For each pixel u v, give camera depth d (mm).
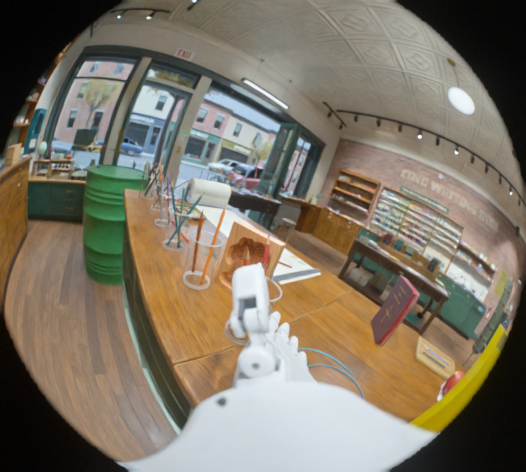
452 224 2954
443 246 3053
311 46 1766
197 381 194
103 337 827
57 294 819
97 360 656
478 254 2305
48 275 873
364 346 353
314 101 3784
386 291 2274
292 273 597
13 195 475
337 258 4325
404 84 1574
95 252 1124
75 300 911
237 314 92
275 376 76
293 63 2439
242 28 1656
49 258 1014
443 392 164
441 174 3109
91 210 1021
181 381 188
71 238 1448
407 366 290
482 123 743
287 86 3354
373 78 1905
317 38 1528
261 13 1221
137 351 804
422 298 3065
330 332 380
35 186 1068
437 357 304
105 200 1030
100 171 1048
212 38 1962
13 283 423
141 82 1350
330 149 5247
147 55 1610
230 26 1616
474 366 64
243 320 92
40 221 1272
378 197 4512
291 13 1108
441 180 3154
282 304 434
